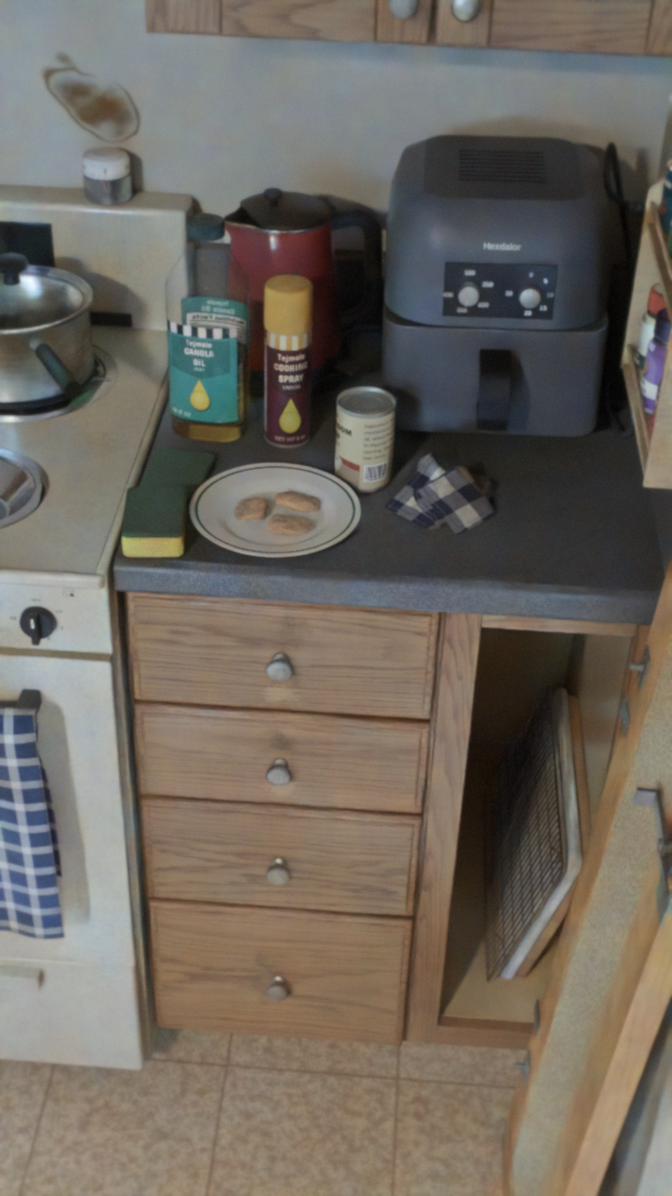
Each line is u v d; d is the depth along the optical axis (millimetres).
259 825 1775
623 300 1976
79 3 1818
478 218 1587
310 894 1841
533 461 1735
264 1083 2088
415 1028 2014
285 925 1879
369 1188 1960
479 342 1658
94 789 1704
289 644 1605
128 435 1759
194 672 1639
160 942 1916
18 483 1693
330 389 1861
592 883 1607
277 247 1750
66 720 1643
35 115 1906
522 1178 1816
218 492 1631
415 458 1733
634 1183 1609
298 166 1921
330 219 1783
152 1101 2059
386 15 1493
